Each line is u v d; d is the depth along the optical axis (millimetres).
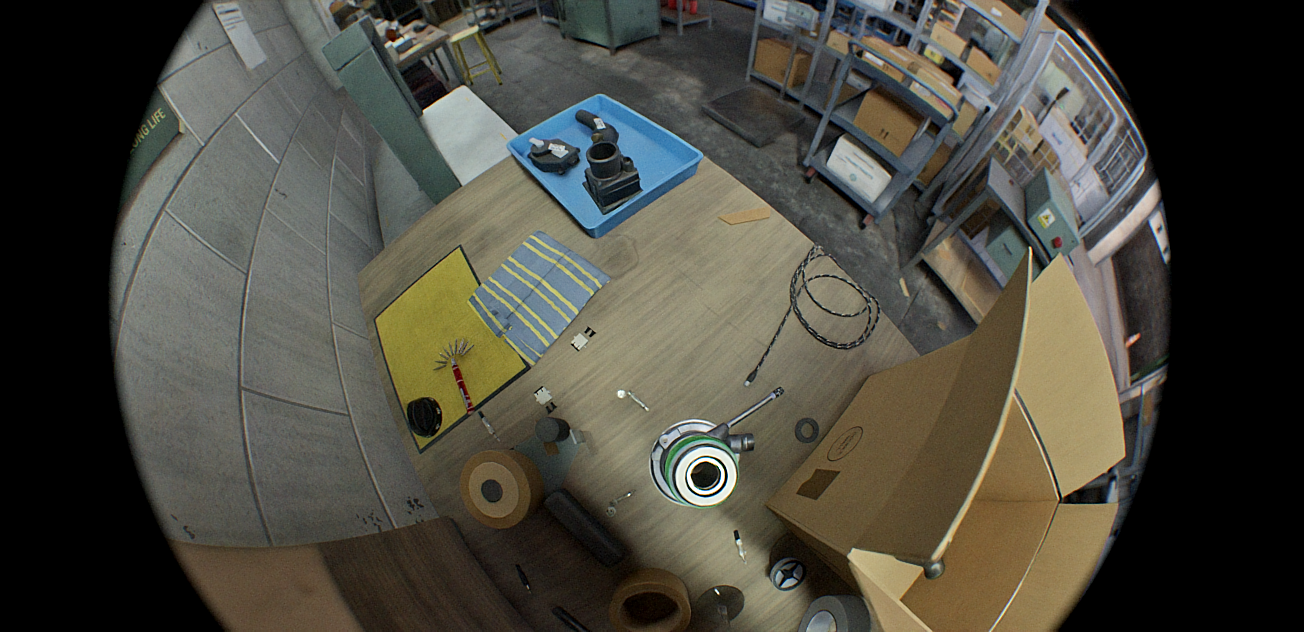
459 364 458
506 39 3222
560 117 638
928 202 1634
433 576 224
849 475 249
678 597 274
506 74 2625
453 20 4664
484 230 569
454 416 423
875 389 352
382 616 122
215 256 149
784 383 419
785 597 288
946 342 1242
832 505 229
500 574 325
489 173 639
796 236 516
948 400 179
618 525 357
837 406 397
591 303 490
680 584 301
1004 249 782
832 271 485
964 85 1873
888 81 859
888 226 1561
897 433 230
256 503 98
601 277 490
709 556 330
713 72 2314
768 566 314
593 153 493
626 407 423
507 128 901
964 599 128
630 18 2267
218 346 130
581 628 279
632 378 439
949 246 1233
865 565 283
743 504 357
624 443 403
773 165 1783
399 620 134
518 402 433
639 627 268
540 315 478
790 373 424
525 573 327
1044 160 556
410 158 565
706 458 279
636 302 485
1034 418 146
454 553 286
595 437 409
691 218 543
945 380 211
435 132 964
